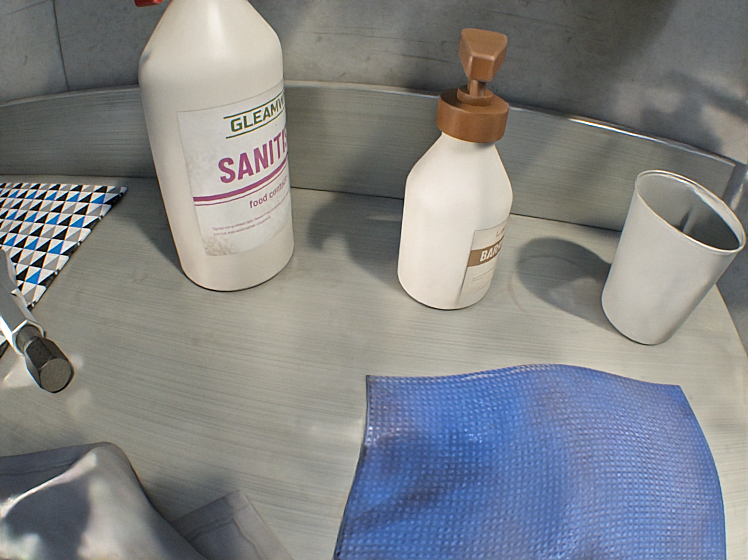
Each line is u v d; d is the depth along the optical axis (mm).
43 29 282
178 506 174
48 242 295
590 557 163
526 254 319
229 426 209
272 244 269
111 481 147
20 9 265
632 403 226
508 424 218
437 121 220
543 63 283
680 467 193
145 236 312
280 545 166
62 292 263
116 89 313
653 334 250
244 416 214
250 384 228
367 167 343
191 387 223
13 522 116
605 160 309
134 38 295
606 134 295
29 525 119
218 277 265
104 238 308
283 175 255
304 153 341
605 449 206
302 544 169
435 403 226
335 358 245
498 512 183
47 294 261
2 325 208
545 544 170
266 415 216
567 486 191
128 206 340
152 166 362
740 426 210
